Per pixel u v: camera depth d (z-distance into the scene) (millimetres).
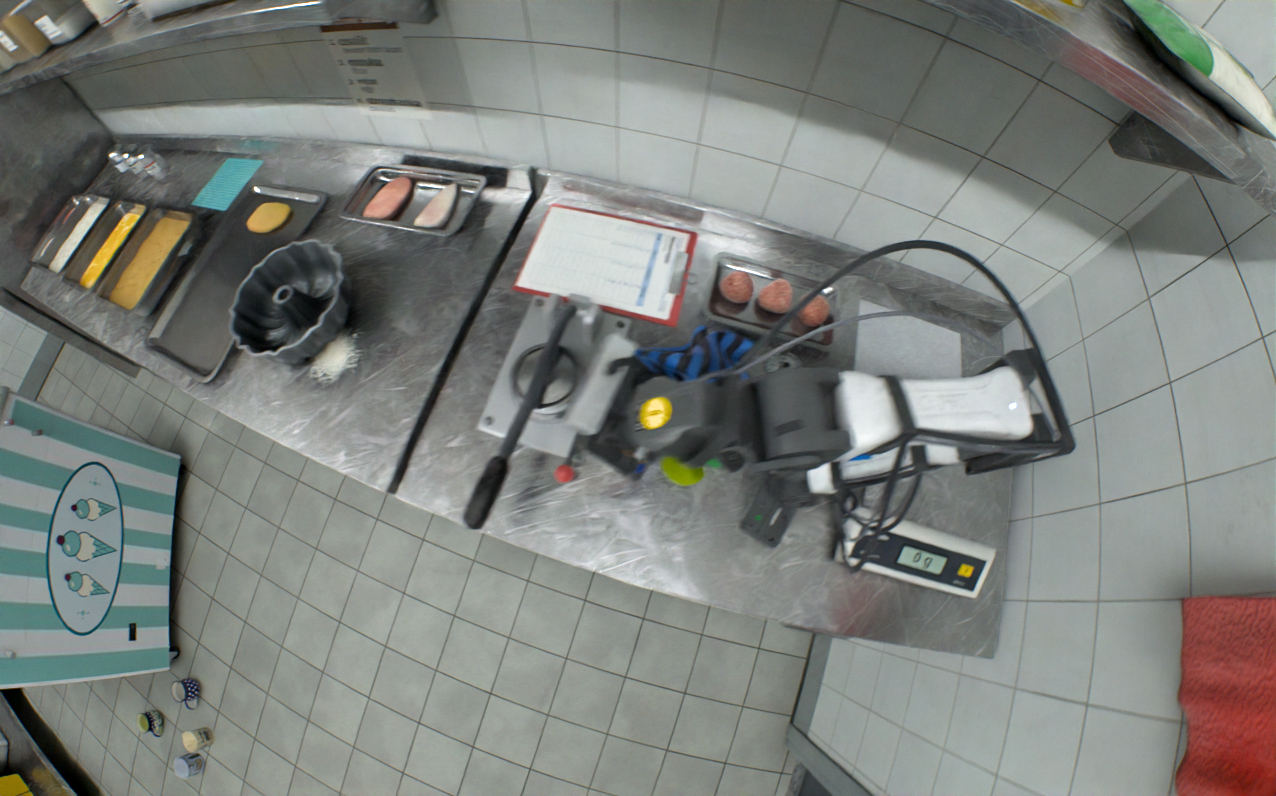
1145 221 482
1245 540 255
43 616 720
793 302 833
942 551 605
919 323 822
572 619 1387
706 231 900
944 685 698
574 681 1308
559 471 656
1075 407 602
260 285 775
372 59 718
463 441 730
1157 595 353
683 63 613
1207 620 237
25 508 751
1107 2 275
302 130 958
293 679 1252
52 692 1050
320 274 843
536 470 714
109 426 1590
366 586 1402
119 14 464
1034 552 609
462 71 722
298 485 1531
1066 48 218
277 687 1234
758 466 346
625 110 725
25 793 656
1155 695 298
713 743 1226
